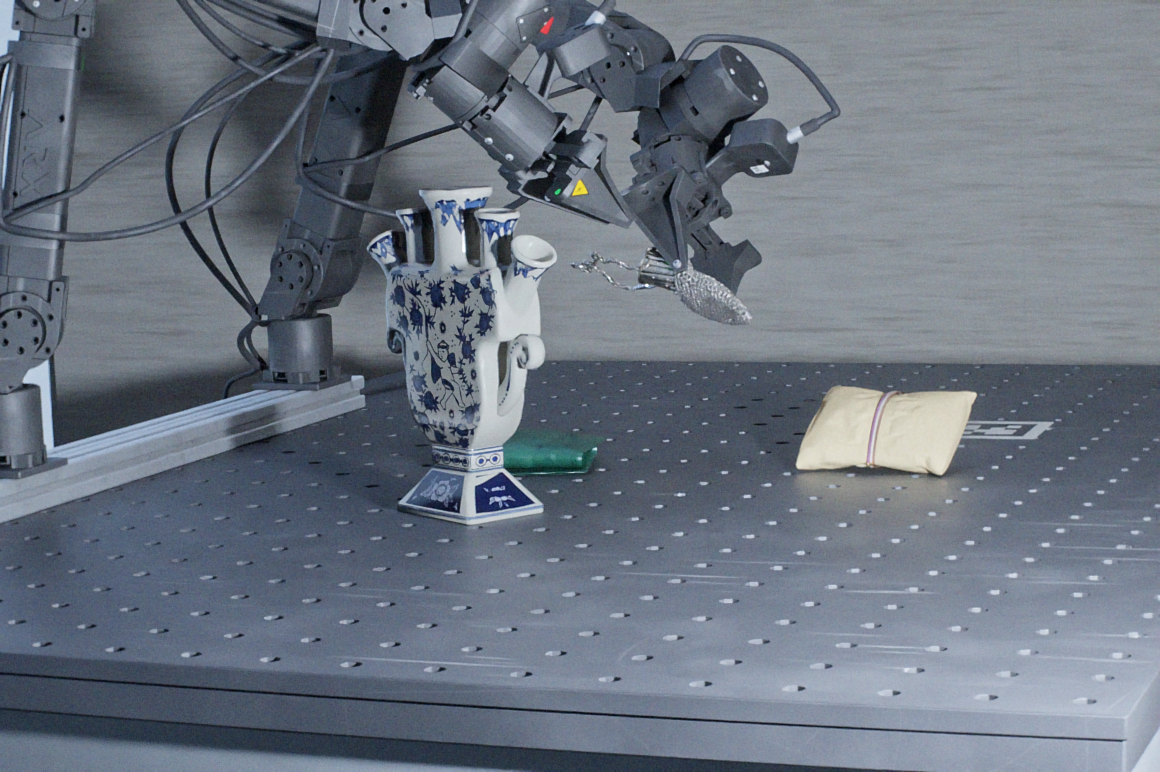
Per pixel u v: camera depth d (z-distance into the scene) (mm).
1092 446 2140
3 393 1994
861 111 3879
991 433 2231
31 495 2024
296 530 1907
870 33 3859
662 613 1583
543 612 1608
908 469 2042
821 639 1496
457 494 1921
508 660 1477
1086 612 1532
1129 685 1356
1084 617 1519
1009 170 3809
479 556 1785
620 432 2326
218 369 4335
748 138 2183
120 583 1734
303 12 1999
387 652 1507
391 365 4217
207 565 1786
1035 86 3778
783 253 3953
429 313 1937
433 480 1950
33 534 1928
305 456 2258
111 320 4400
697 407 2464
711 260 2231
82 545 1877
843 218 3911
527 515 1933
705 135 2236
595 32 2059
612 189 2074
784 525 1852
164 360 4371
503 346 1905
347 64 2396
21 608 1663
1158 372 2580
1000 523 1823
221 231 4300
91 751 1535
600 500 1984
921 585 1630
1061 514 1847
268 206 4262
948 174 3843
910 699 1351
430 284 1933
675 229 2148
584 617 1580
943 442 2037
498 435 1924
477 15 2010
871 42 3860
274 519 1956
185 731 1509
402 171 4166
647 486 2038
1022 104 3789
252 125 4254
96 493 2104
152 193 4339
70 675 1521
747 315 2139
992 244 3833
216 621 1606
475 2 1992
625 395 2568
